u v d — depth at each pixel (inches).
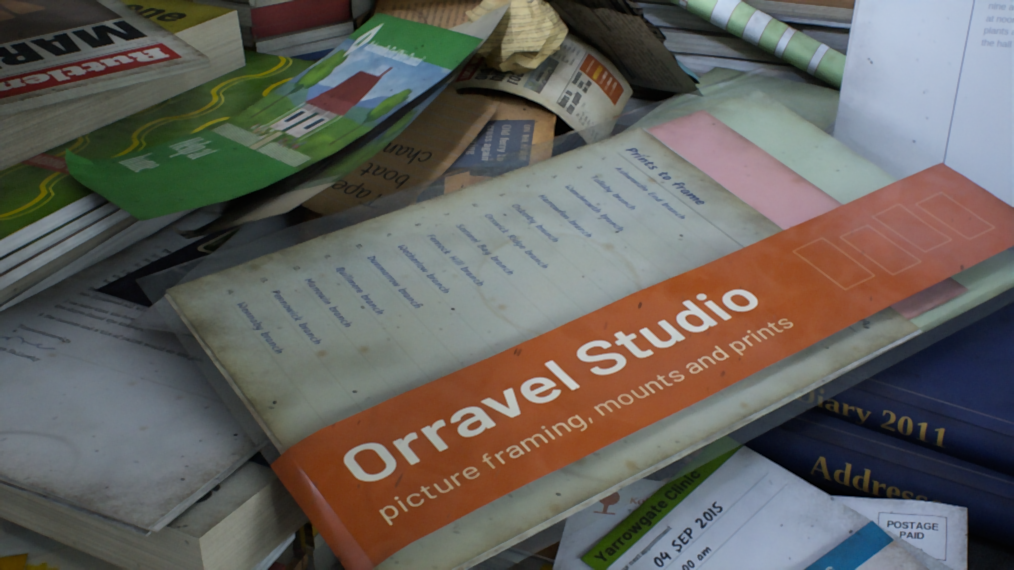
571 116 29.02
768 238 23.94
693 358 21.20
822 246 23.76
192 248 27.26
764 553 20.17
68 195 24.56
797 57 30.34
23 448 20.27
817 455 21.78
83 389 21.94
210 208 30.21
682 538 20.71
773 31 30.39
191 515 18.79
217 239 27.69
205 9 30.38
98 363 22.76
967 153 26.86
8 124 25.71
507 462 19.11
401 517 18.22
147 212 23.02
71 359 22.90
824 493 20.86
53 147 26.74
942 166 26.17
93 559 20.95
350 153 25.42
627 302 22.21
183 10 30.38
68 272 26.14
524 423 19.78
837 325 22.00
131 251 27.24
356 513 18.31
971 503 20.46
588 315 21.91
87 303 24.96
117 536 19.31
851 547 19.82
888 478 21.15
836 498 20.86
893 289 22.88
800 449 21.93
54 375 22.39
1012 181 26.32
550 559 22.82
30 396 21.75
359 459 19.05
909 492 20.99
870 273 23.21
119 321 24.23
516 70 29.07
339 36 33.27
